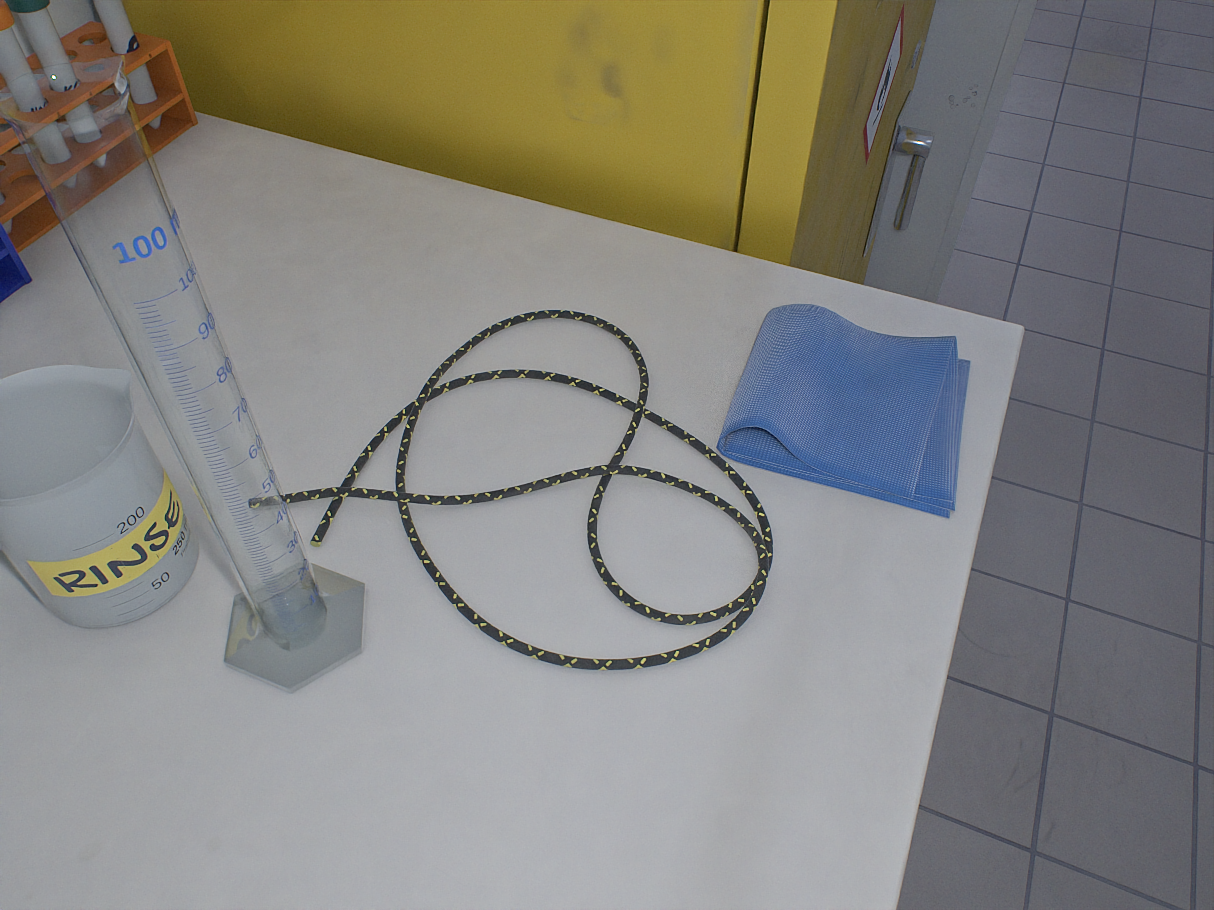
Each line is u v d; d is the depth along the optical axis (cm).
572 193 68.4
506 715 41.6
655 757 40.4
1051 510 164.0
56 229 64.0
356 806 39.0
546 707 41.8
